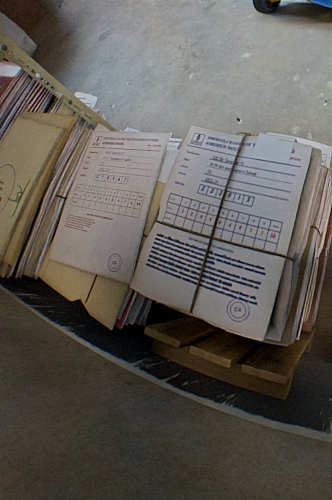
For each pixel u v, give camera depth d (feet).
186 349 1.242
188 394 0.938
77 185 1.457
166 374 1.046
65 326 1.066
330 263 2.505
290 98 3.315
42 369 0.671
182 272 1.137
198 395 0.958
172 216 1.253
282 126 3.152
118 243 1.297
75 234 1.318
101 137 1.605
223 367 1.206
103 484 0.381
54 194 1.506
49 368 0.697
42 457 0.373
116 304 1.169
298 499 0.510
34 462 0.352
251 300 1.077
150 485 0.428
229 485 0.508
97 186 1.449
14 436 0.385
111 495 0.363
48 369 0.688
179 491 0.441
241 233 1.212
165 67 3.703
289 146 1.369
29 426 0.432
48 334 0.913
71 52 4.165
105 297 1.185
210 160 1.368
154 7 4.469
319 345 2.188
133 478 0.429
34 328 0.898
